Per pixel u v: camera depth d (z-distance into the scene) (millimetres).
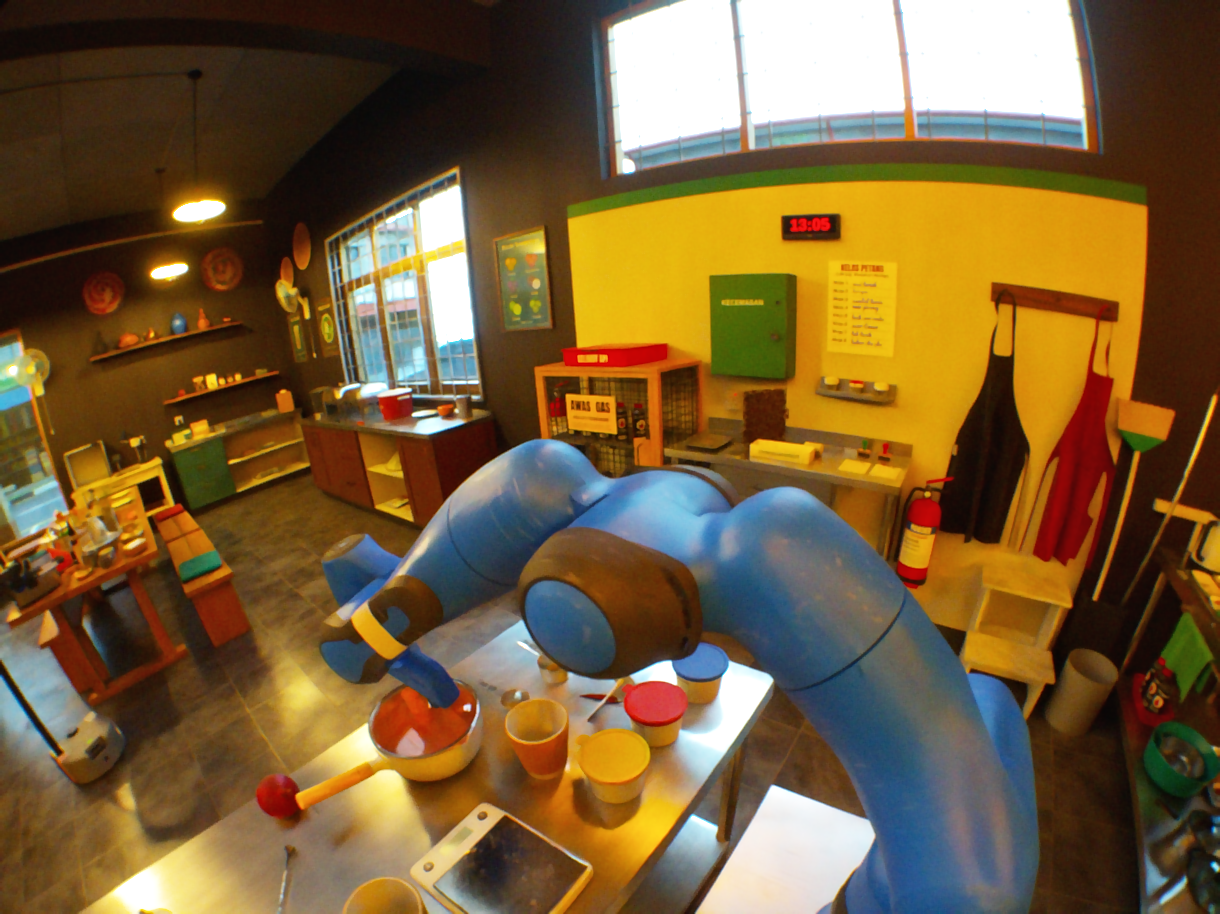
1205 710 1150
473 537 388
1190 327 1013
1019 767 272
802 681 283
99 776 1393
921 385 1796
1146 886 725
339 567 584
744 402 2038
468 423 3264
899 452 1954
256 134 2885
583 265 2509
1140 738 1167
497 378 3258
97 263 3194
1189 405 1115
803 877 555
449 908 538
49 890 864
